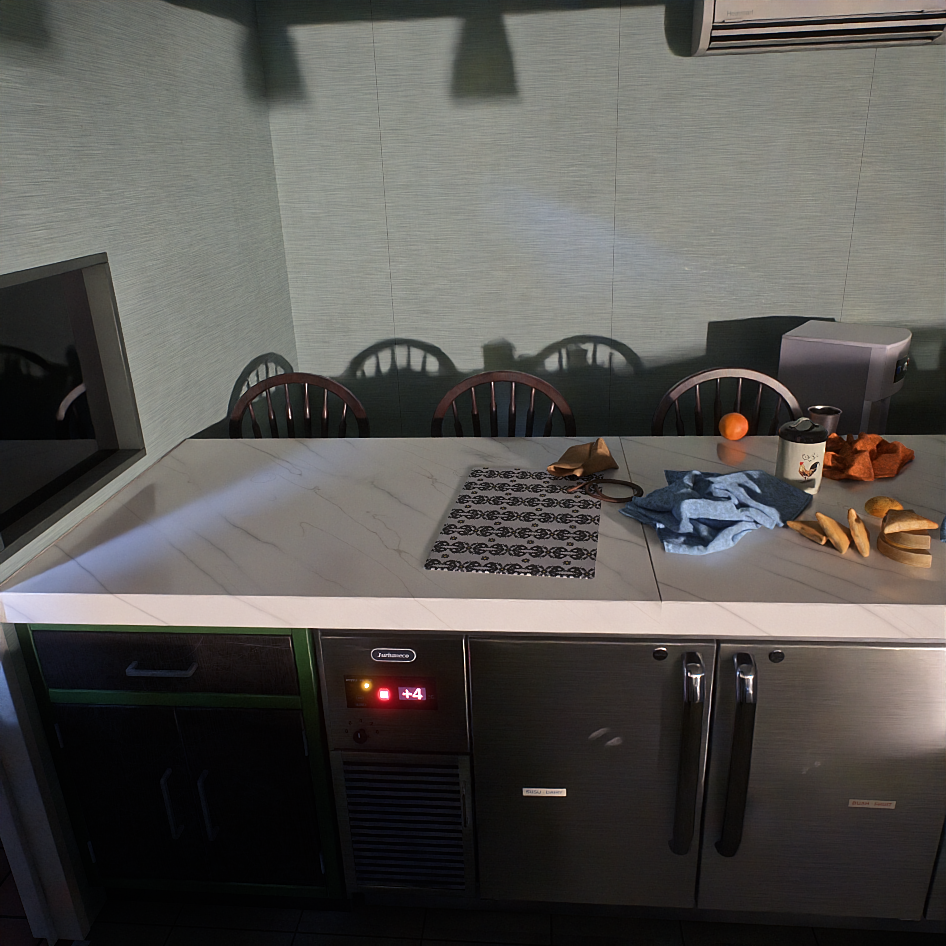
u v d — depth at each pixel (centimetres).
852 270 317.0
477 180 316.7
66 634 163.1
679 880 173.1
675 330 331.6
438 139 312.4
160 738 171.1
